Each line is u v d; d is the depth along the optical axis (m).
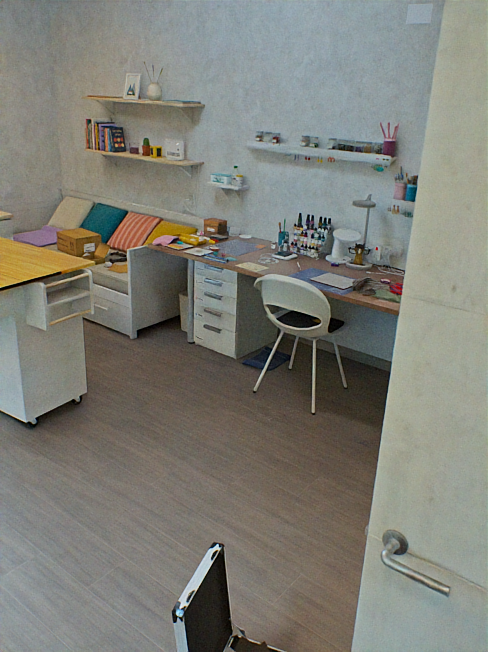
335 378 4.122
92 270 4.754
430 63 3.548
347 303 4.335
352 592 2.381
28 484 2.925
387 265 4.017
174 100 4.669
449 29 0.865
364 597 1.254
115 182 5.551
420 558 1.147
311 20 3.940
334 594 2.367
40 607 2.255
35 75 5.546
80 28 5.304
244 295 4.214
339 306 4.384
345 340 4.429
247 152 4.534
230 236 4.675
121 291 4.580
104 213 5.498
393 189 3.892
